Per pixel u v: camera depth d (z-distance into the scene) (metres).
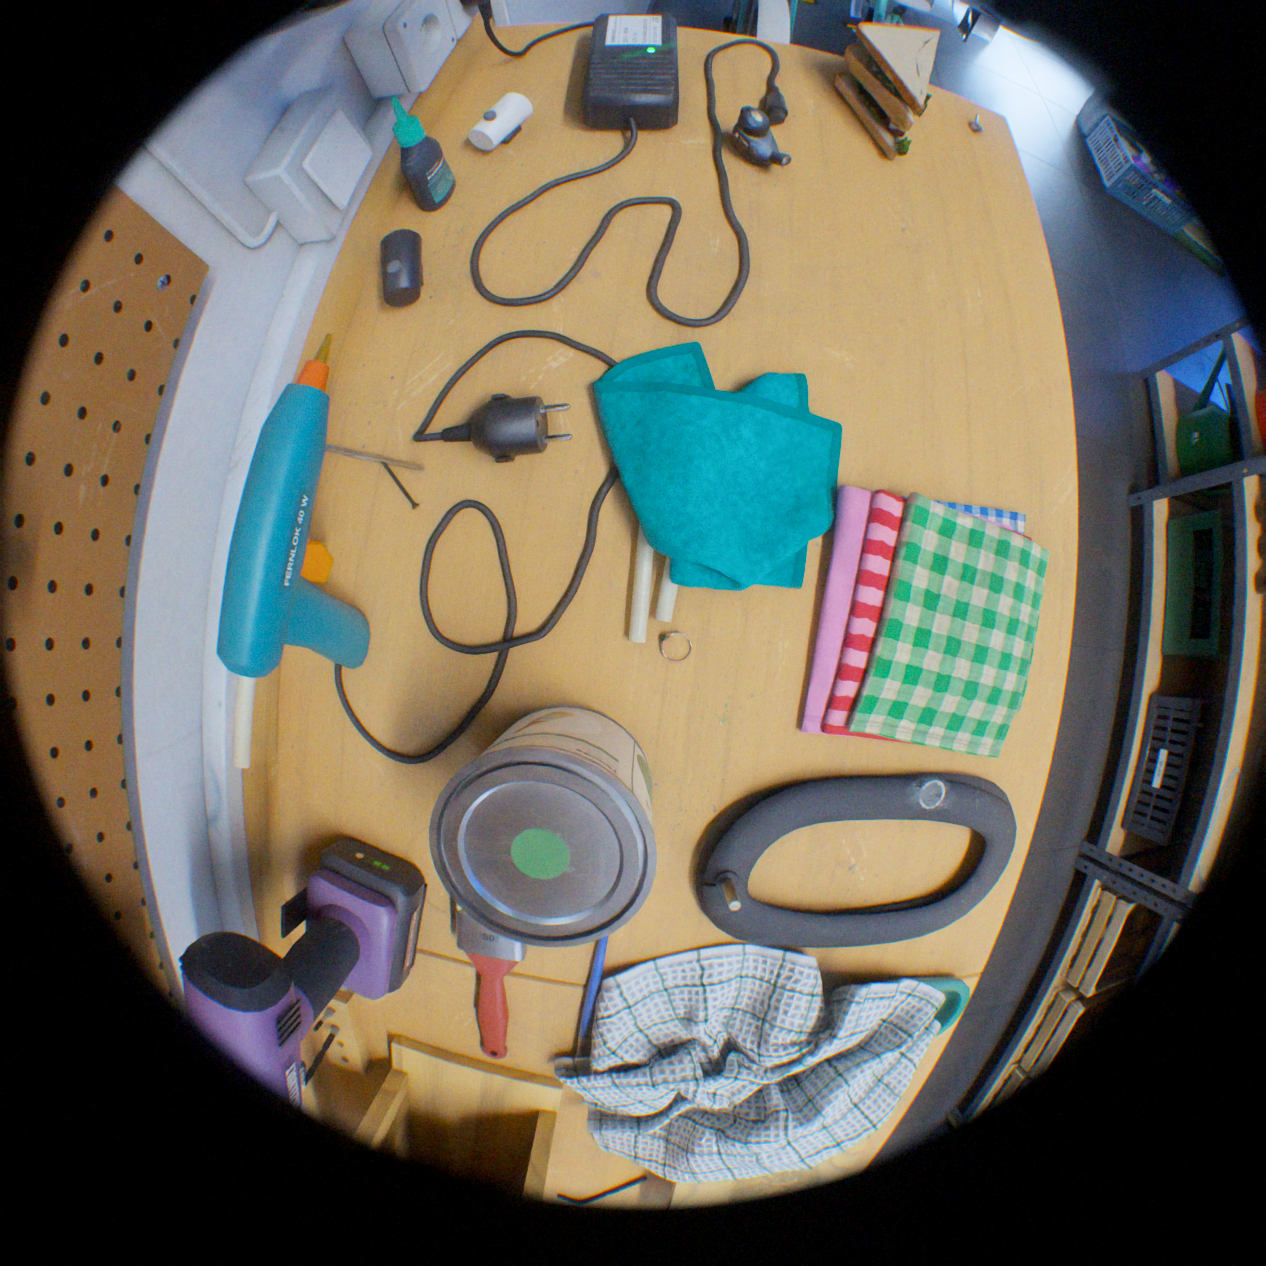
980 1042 1.143
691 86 0.408
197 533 0.278
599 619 0.367
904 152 0.375
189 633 0.277
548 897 0.241
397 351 0.382
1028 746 0.360
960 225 0.397
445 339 0.383
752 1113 0.277
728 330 0.384
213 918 0.265
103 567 0.180
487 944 0.329
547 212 0.393
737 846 0.335
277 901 0.330
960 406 0.382
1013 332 0.389
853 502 0.358
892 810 0.339
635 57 0.361
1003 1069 1.016
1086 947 1.001
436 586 0.368
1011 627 0.352
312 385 0.249
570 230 0.391
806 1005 0.307
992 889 0.350
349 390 0.380
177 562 0.261
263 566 0.232
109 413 0.169
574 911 0.241
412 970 0.342
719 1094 0.289
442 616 0.367
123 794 0.184
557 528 0.372
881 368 0.383
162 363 0.199
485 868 0.242
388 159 0.354
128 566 0.217
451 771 0.358
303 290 0.310
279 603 0.245
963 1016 1.158
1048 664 0.366
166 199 0.174
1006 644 0.351
